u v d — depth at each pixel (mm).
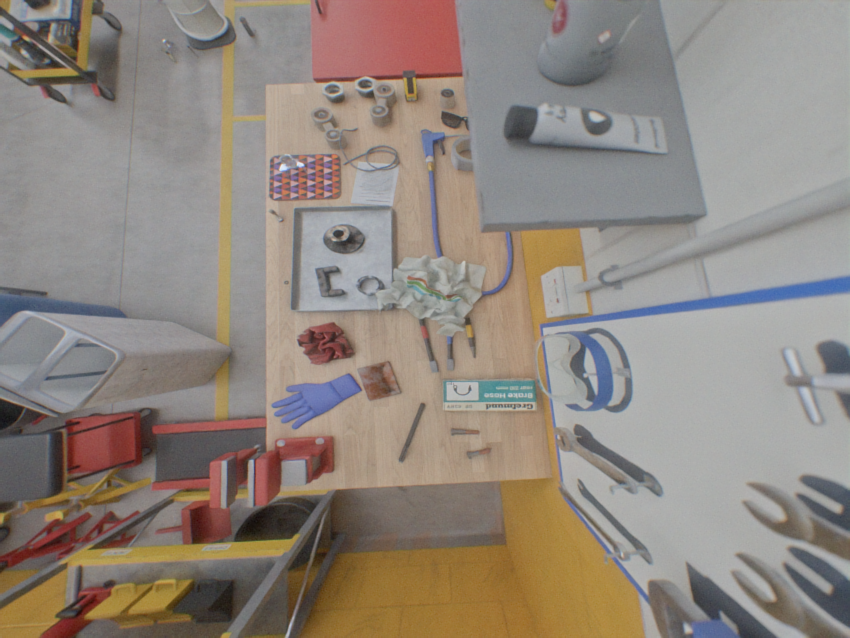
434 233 797
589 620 586
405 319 778
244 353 1654
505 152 277
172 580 986
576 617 650
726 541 260
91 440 1491
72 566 1036
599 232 439
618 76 289
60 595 1249
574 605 655
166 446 1480
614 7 218
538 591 937
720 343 250
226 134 1847
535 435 736
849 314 171
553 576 781
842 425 178
